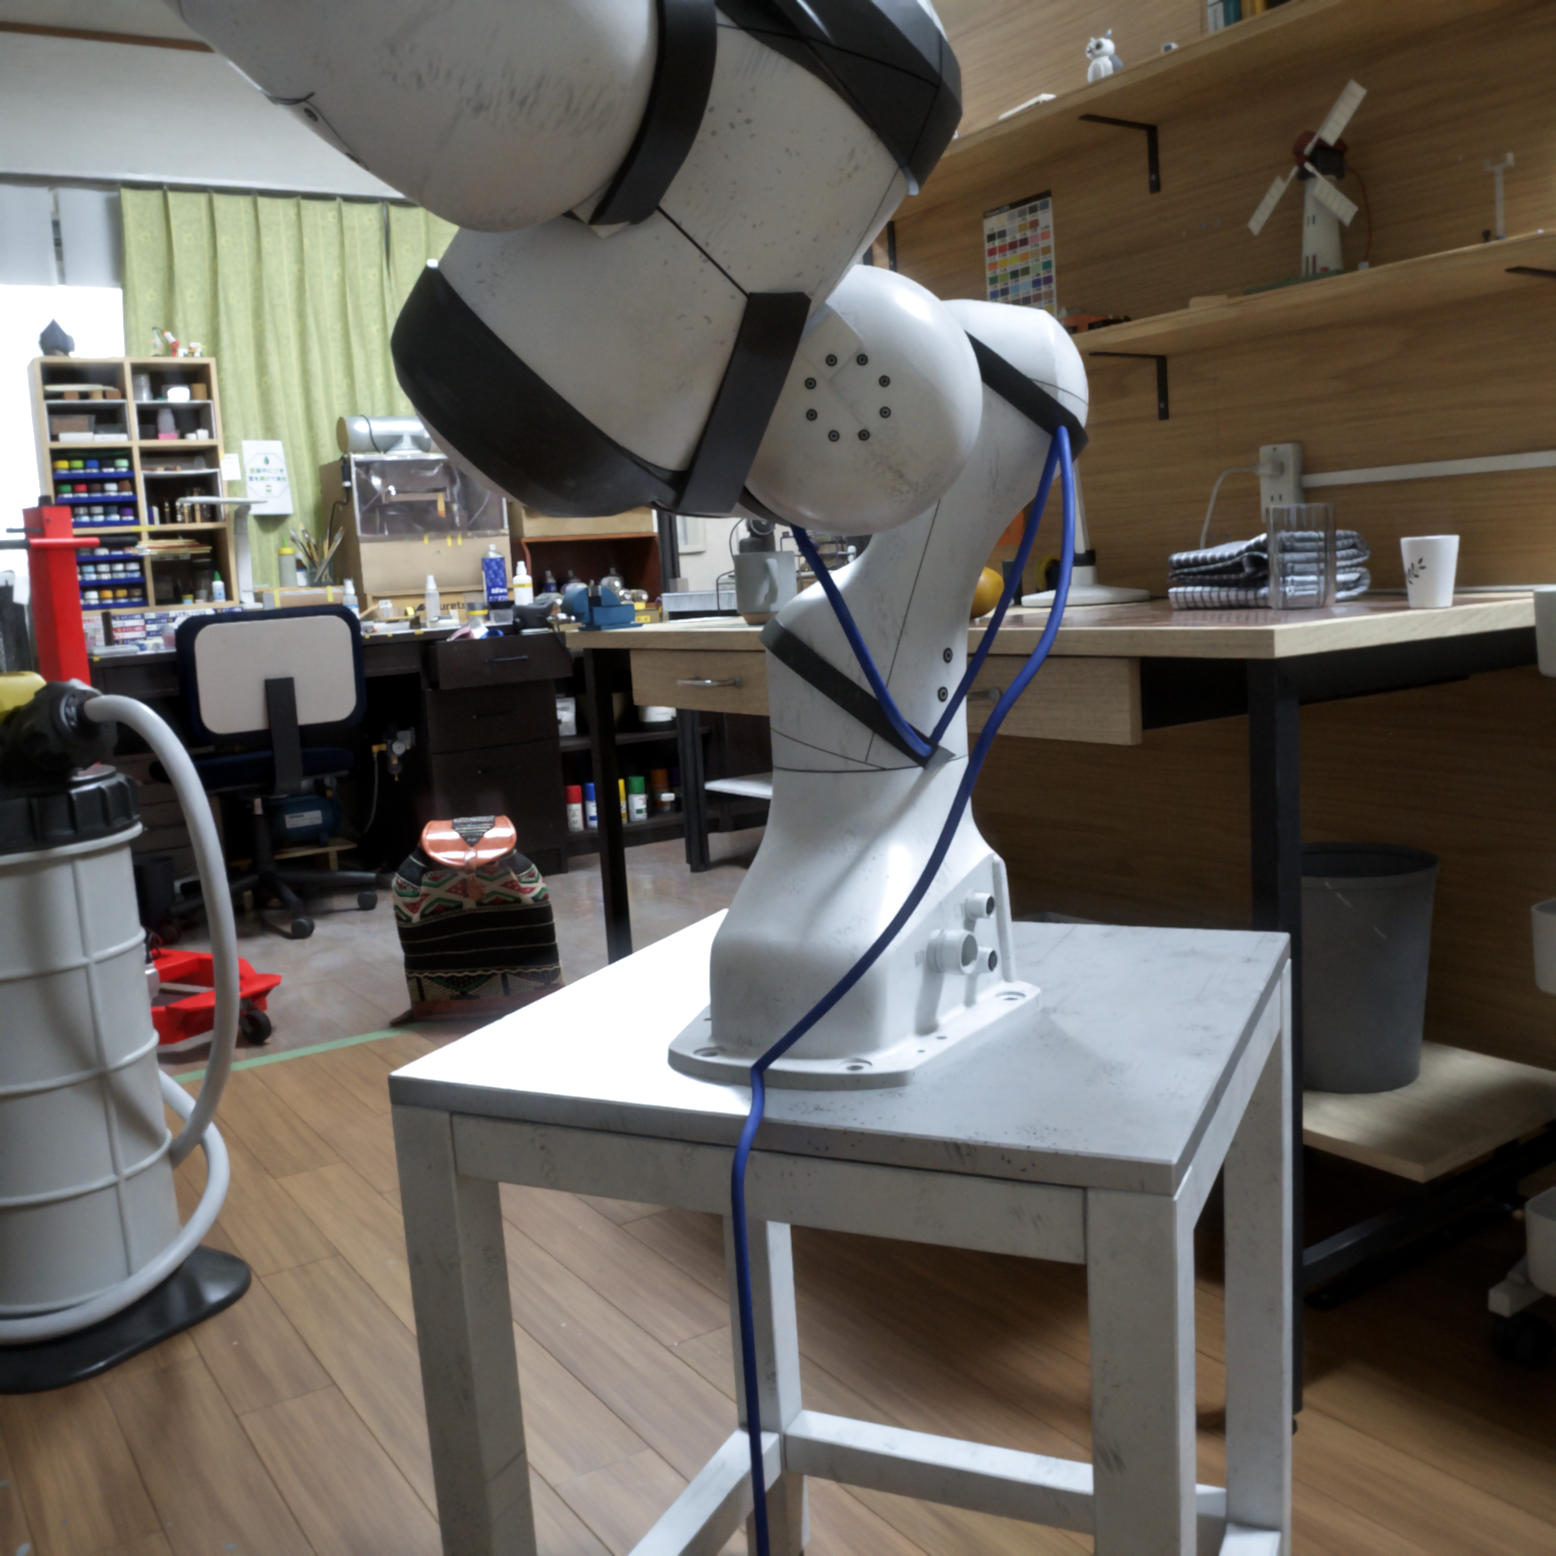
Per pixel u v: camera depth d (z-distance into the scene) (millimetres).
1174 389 1993
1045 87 2111
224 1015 1572
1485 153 1587
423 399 484
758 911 776
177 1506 1305
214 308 4177
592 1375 1498
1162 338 1835
